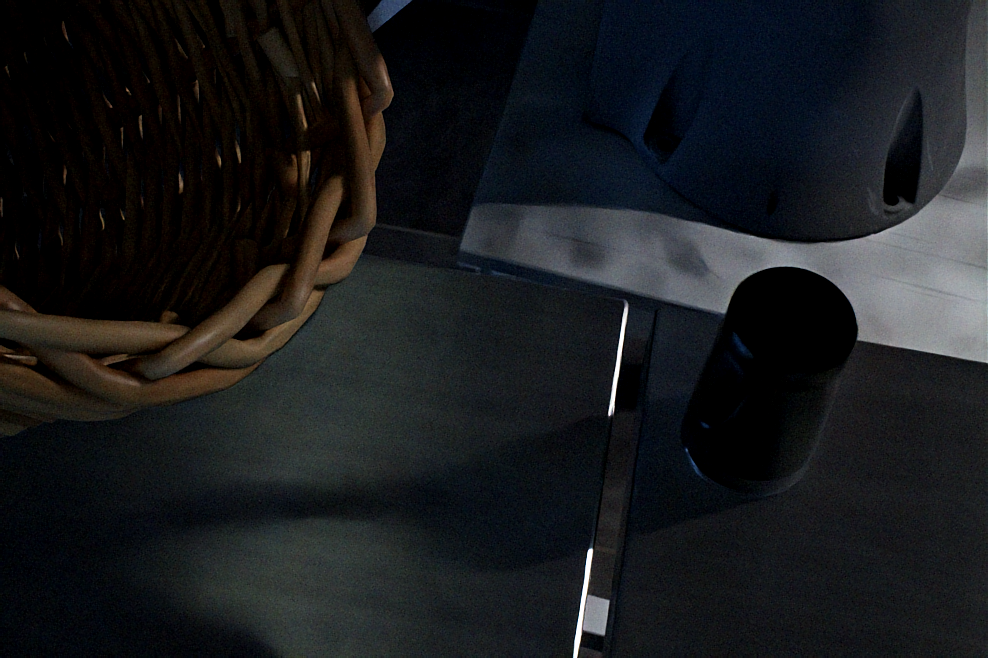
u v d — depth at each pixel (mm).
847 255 1180
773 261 1174
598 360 964
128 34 577
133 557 884
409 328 967
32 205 596
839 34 1069
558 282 1165
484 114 2083
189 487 907
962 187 1217
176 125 565
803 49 1085
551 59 1254
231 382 456
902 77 1105
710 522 916
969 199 1212
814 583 901
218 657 860
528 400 948
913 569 909
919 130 1153
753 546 910
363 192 497
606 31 1167
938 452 947
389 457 924
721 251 1175
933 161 1181
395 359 956
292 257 507
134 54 575
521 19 2166
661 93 1179
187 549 889
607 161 1209
